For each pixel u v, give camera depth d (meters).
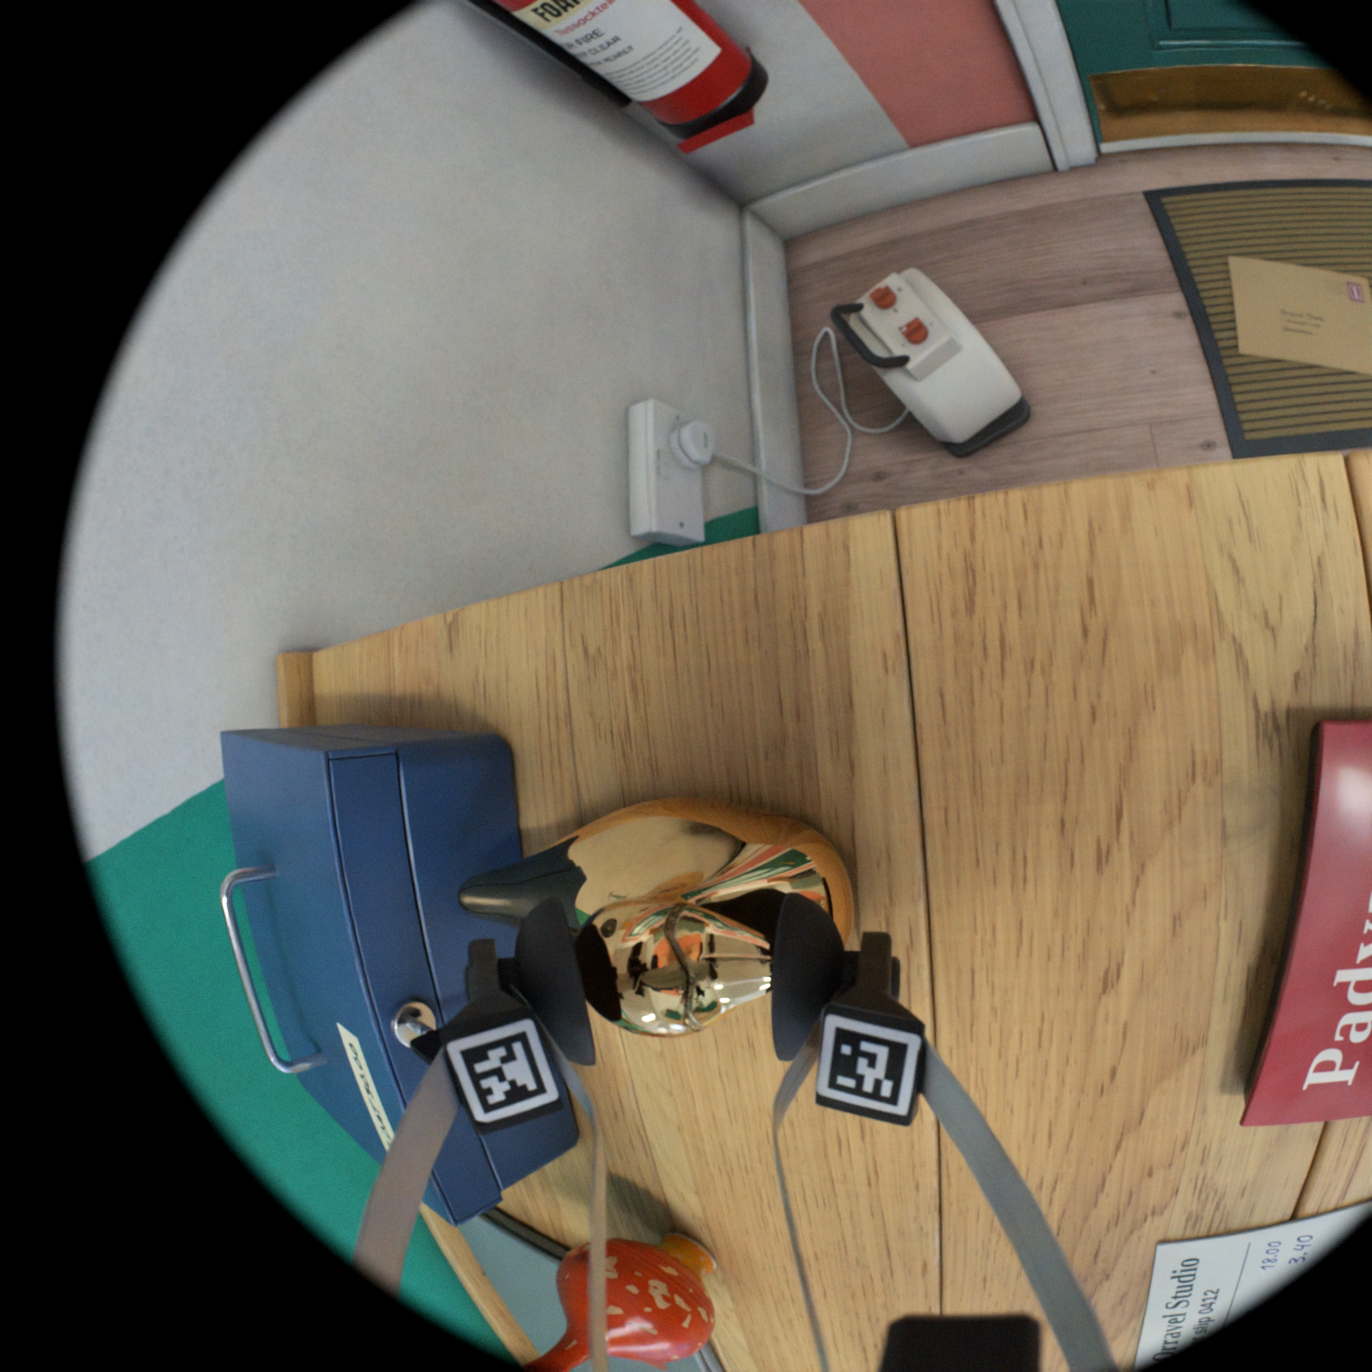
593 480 0.642
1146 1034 0.157
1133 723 0.162
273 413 0.331
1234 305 0.744
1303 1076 0.122
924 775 0.185
